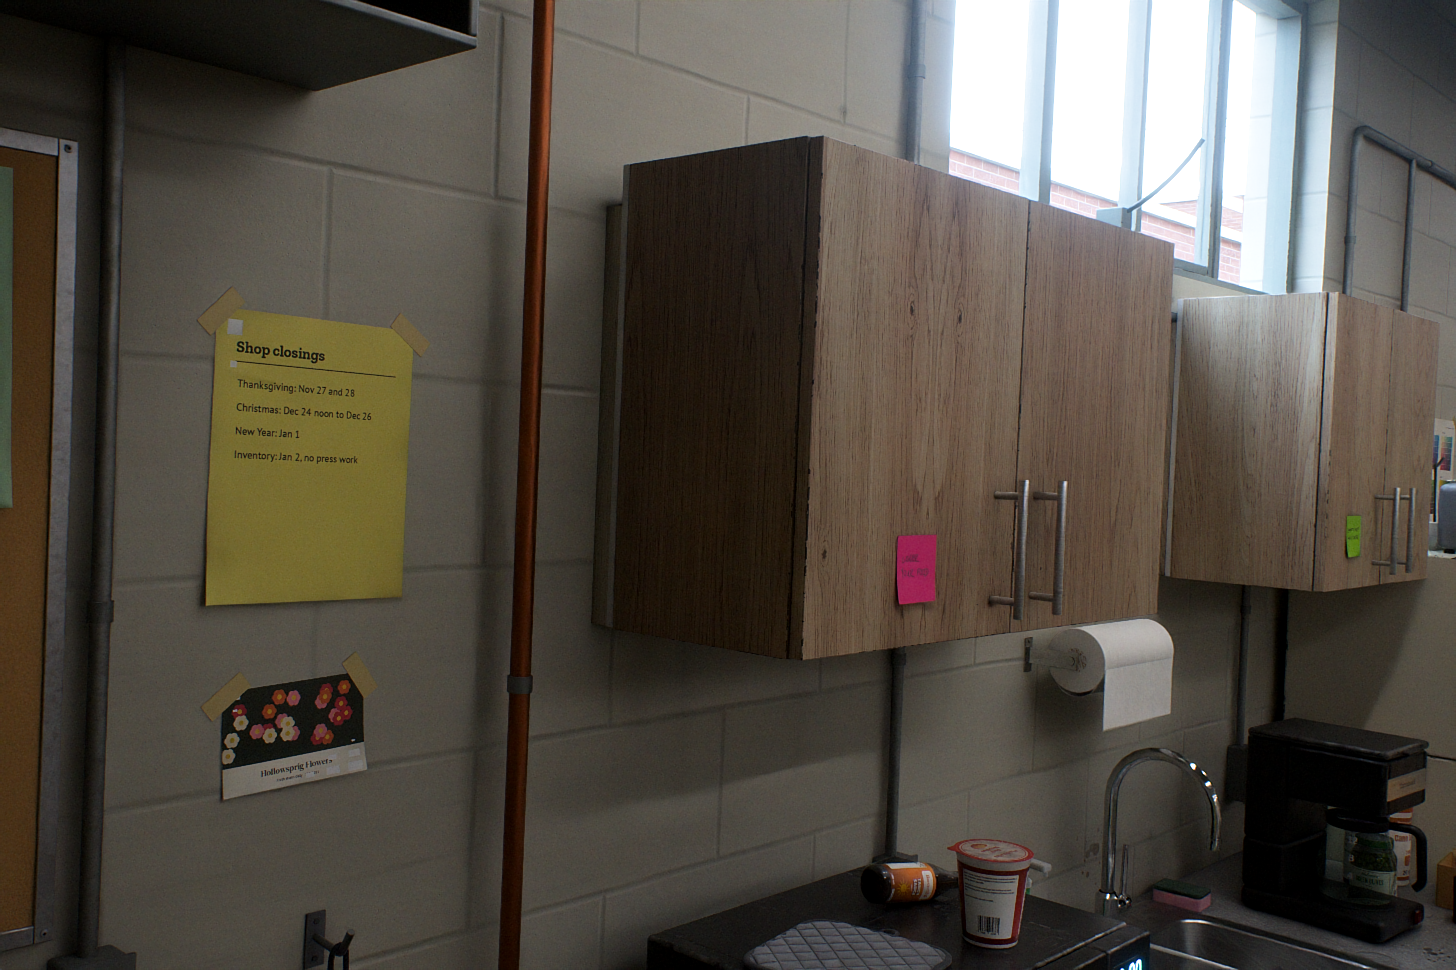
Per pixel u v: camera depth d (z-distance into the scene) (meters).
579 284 1.613
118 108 1.193
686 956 1.556
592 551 1.647
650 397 1.577
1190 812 2.919
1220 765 3.023
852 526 1.476
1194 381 2.674
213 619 1.301
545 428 1.585
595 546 1.645
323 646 1.387
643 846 1.732
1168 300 2.002
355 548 1.405
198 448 1.283
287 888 1.371
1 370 1.143
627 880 1.714
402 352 1.438
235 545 1.310
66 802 1.211
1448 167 3.995
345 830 1.416
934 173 1.558
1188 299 2.684
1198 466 2.667
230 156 1.294
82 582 1.212
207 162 1.278
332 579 1.386
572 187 1.599
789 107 1.874
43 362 1.167
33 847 1.180
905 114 2.069
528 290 1.492
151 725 1.263
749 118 1.816
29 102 1.164
